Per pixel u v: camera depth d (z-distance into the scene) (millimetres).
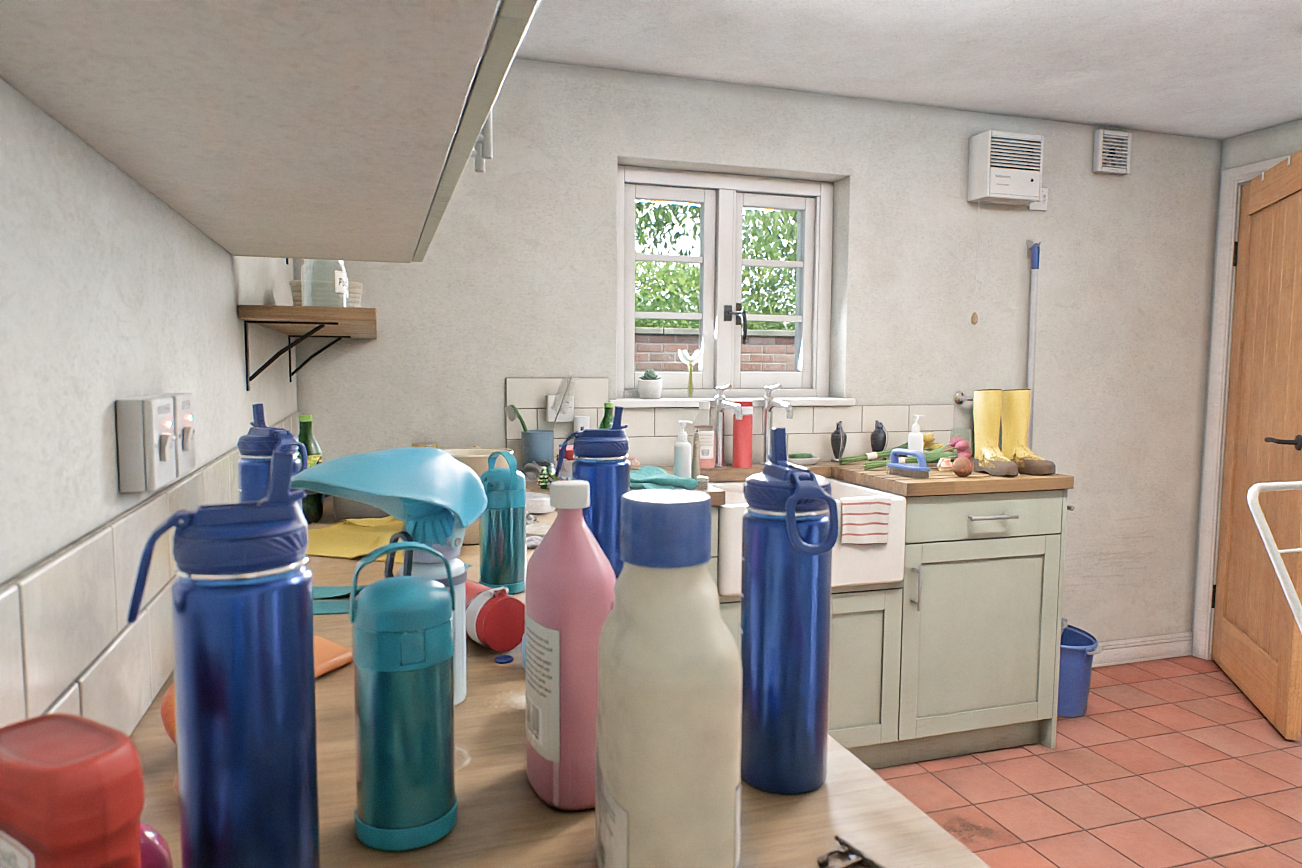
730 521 2323
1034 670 2727
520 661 970
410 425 2629
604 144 2742
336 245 1302
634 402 2812
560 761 638
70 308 662
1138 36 2431
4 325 544
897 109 3054
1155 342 3505
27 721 409
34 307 592
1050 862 2130
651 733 477
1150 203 3438
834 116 2981
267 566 459
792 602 655
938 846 600
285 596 465
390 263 2573
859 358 3090
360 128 656
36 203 599
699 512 516
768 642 663
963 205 3171
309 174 816
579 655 630
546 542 662
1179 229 3495
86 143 707
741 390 3078
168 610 909
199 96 580
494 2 427
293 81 548
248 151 729
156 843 506
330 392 2551
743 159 2891
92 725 406
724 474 2788
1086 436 3436
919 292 3144
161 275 947
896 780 2549
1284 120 3240
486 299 2668
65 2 430
